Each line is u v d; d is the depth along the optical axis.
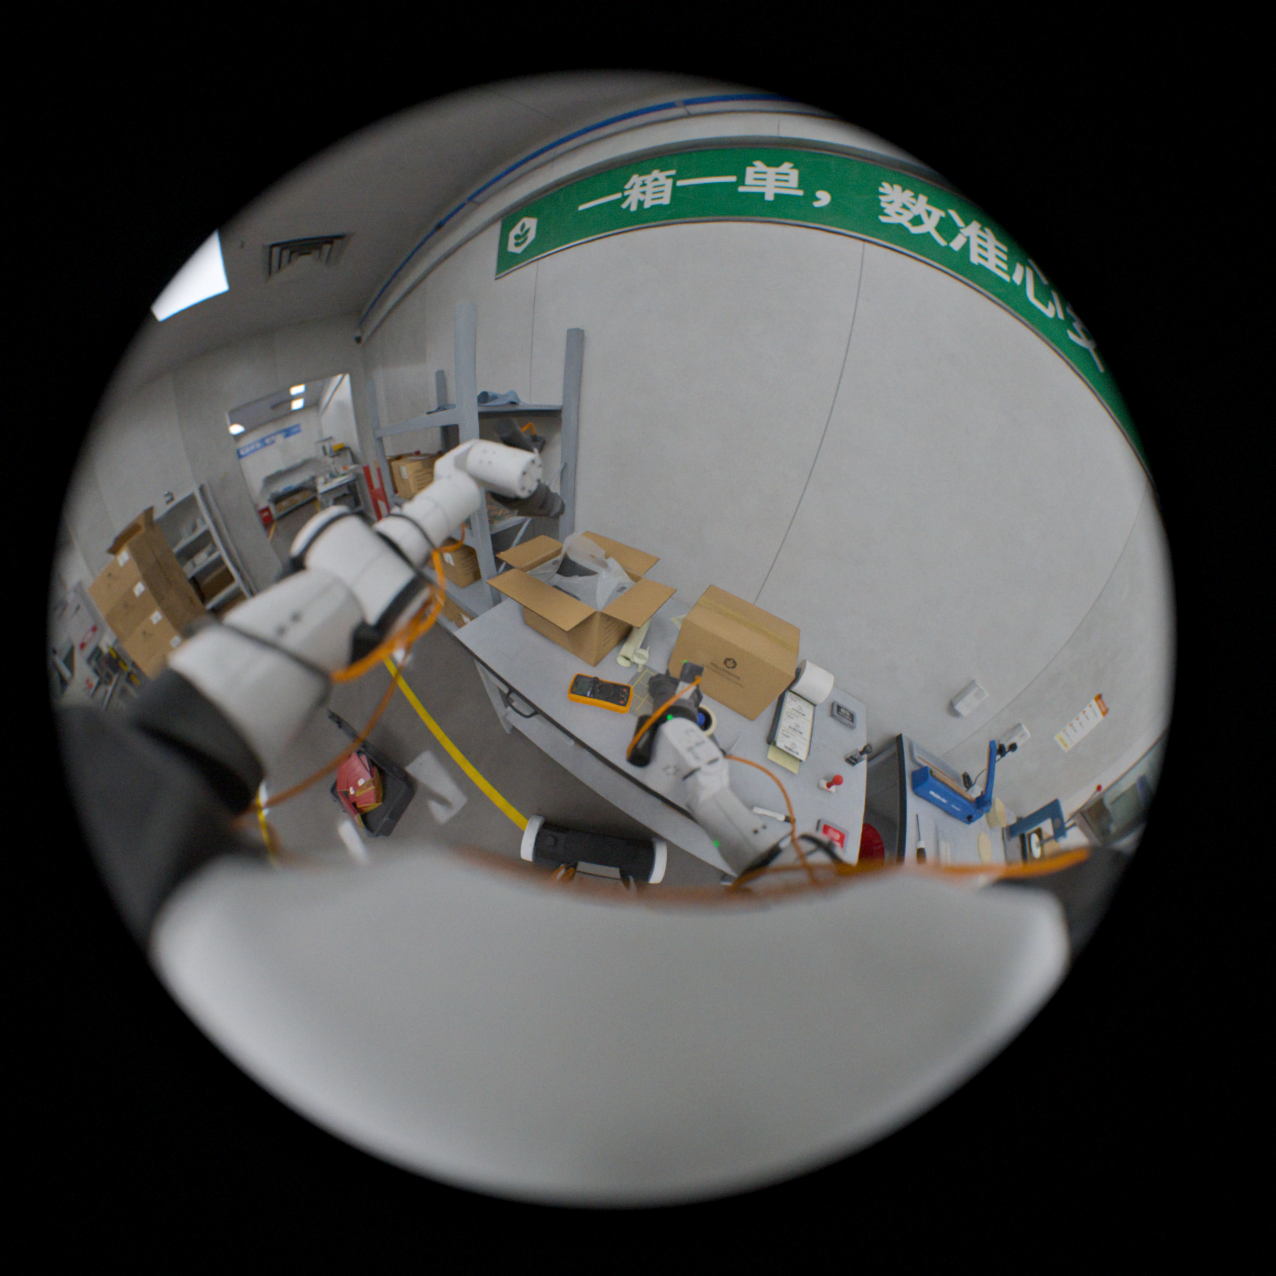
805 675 0.700
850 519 0.594
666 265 0.381
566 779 1.261
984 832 0.324
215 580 0.984
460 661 1.704
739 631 0.676
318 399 3.405
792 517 0.706
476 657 0.830
